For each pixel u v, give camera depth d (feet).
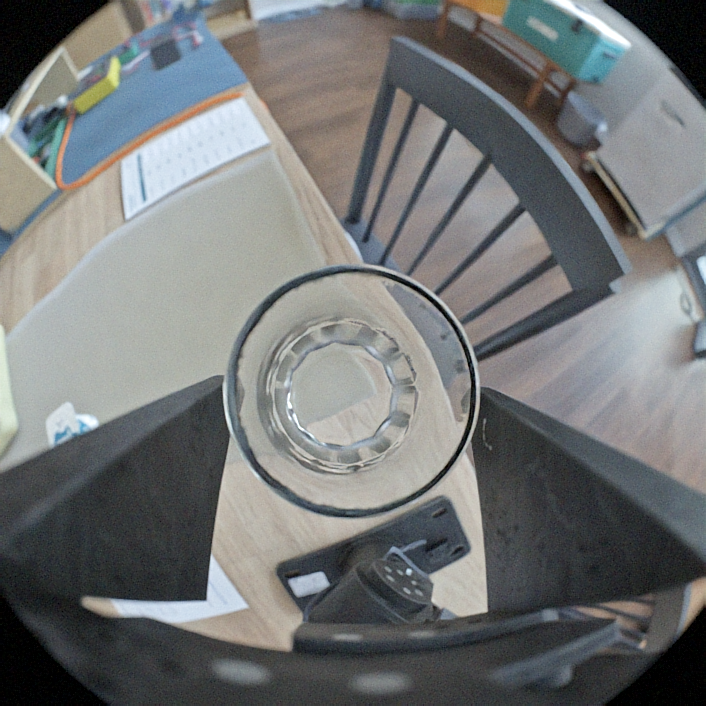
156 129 1.179
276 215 1.089
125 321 1.004
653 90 1.791
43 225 1.085
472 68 4.706
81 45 2.090
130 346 0.990
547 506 0.180
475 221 3.887
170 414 0.202
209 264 1.050
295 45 4.668
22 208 0.957
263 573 0.883
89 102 1.156
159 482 0.174
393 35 4.880
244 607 0.848
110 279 1.027
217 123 1.175
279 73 4.409
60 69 0.950
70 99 1.279
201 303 1.026
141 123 1.150
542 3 2.143
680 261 4.138
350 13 5.161
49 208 1.080
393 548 0.721
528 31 2.970
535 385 3.537
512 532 0.218
